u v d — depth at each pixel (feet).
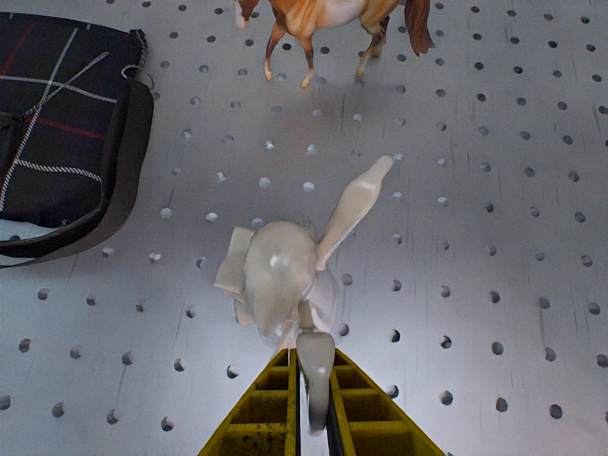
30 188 1.051
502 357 0.977
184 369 0.992
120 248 1.065
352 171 1.162
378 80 1.286
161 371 0.954
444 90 1.275
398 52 1.331
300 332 0.265
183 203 1.116
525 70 1.311
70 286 1.026
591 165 1.181
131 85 1.179
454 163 1.177
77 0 1.396
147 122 1.192
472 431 0.916
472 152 1.192
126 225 1.090
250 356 0.969
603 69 1.317
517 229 1.103
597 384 0.958
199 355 0.968
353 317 1.008
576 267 1.065
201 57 1.310
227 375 0.956
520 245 1.085
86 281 1.031
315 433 0.253
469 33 1.367
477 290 1.038
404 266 1.059
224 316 1.004
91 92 1.172
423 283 1.043
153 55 1.310
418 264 1.061
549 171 1.172
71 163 1.086
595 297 1.036
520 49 1.344
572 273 1.059
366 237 1.087
